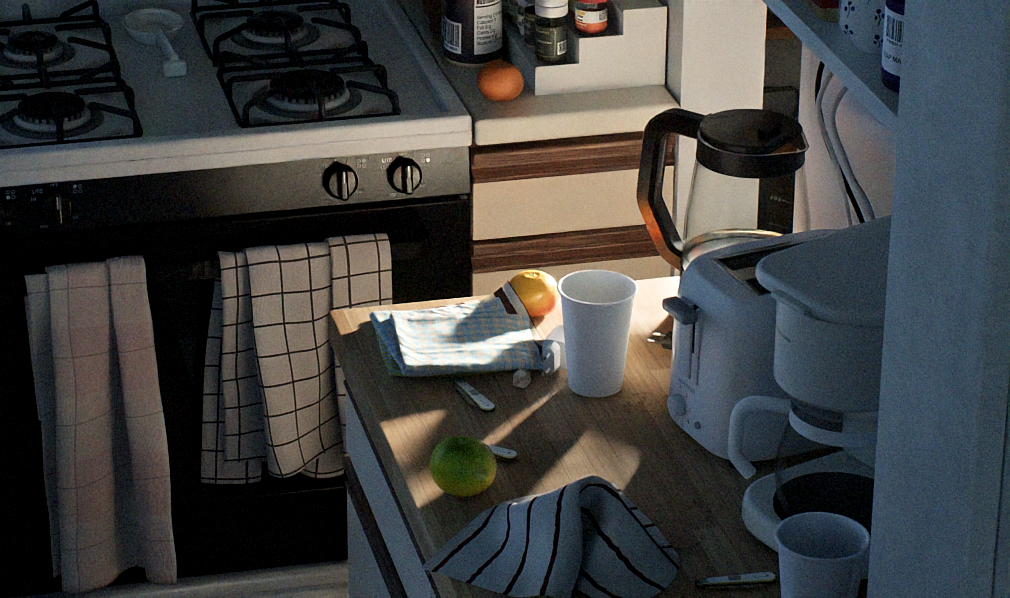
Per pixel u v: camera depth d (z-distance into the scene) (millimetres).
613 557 2898
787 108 4688
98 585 4038
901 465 1571
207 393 4035
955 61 1450
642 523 2999
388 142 4002
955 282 1474
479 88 4075
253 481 4086
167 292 4011
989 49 1407
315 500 4180
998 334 1448
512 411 3235
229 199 3990
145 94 4151
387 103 4113
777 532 2751
